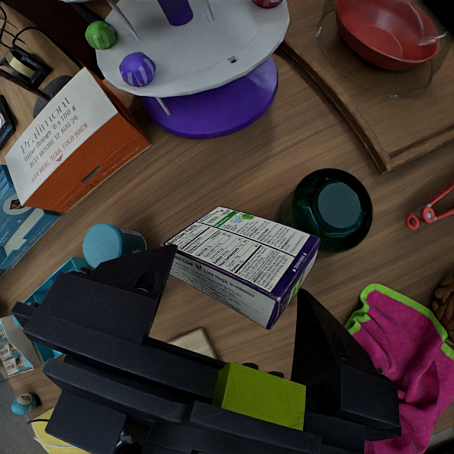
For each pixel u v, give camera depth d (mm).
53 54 331
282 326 233
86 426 89
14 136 436
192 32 113
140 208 288
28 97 391
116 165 277
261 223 141
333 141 153
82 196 321
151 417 75
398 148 112
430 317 129
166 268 113
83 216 334
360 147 139
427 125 81
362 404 65
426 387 130
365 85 105
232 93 180
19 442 2589
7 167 295
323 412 74
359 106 120
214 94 189
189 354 95
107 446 85
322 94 140
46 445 500
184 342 285
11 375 516
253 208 221
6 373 533
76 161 239
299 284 120
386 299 162
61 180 263
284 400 59
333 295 196
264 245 126
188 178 248
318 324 97
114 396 72
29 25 334
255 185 213
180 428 67
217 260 129
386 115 106
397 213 137
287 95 160
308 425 71
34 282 421
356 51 84
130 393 72
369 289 171
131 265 110
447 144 75
